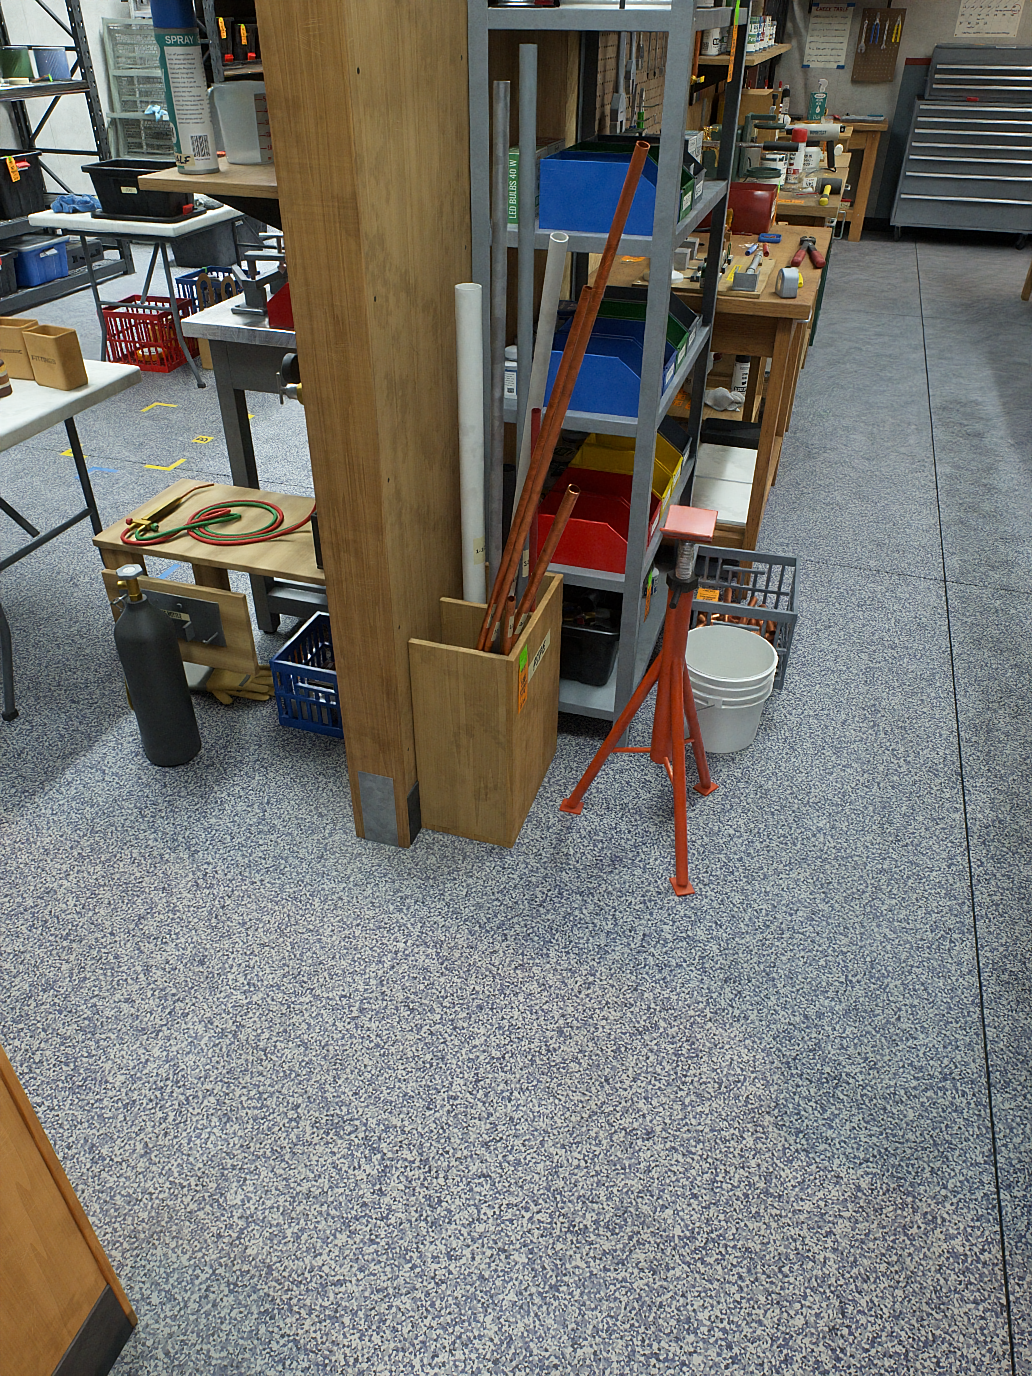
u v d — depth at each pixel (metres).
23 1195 1.080
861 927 1.958
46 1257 1.142
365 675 1.885
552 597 2.063
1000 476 3.830
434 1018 1.777
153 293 6.111
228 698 2.555
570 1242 1.458
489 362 1.953
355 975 1.855
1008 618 2.946
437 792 2.107
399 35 1.423
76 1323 1.228
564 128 2.272
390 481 1.684
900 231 7.516
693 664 2.499
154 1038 1.740
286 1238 1.461
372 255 1.468
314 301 1.489
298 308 1.504
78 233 4.378
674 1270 1.427
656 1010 1.794
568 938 1.931
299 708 2.438
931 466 3.908
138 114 6.708
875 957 1.897
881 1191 1.524
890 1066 1.703
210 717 2.516
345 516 1.693
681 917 1.977
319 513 1.706
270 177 1.524
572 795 2.210
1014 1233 1.473
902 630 2.886
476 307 1.707
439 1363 1.328
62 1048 1.722
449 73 1.612
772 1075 1.687
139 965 1.871
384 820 2.099
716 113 4.429
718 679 2.268
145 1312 1.377
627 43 2.584
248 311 2.354
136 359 4.819
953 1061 1.712
